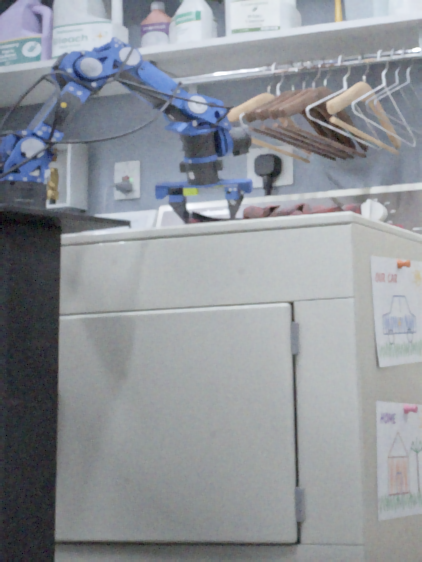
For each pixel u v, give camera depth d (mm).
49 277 1809
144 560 1859
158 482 1865
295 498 1800
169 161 2926
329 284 1866
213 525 1822
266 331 1866
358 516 1770
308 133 2441
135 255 1983
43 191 1833
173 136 2939
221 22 2969
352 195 2535
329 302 1859
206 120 2048
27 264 1778
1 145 1834
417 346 2101
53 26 2818
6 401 1703
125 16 3061
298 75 2625
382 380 1914
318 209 2004
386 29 2539
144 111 2980
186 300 1936
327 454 1806
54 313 1806
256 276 1907
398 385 1983
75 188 2925
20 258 1769
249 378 1857
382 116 2612
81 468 1912
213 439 1853
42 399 1758
